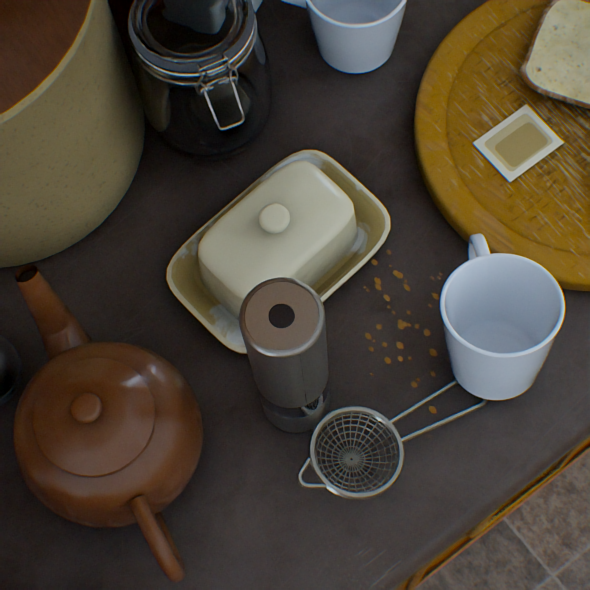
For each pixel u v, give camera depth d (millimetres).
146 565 893
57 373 828
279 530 897
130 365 836
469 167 969
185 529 901
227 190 995
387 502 900
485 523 1392
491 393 893
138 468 811
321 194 918
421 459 910
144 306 963
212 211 989
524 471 904
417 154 983
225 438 923
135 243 983
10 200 867
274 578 885
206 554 894
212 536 898
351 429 921
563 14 996
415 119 988
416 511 897
